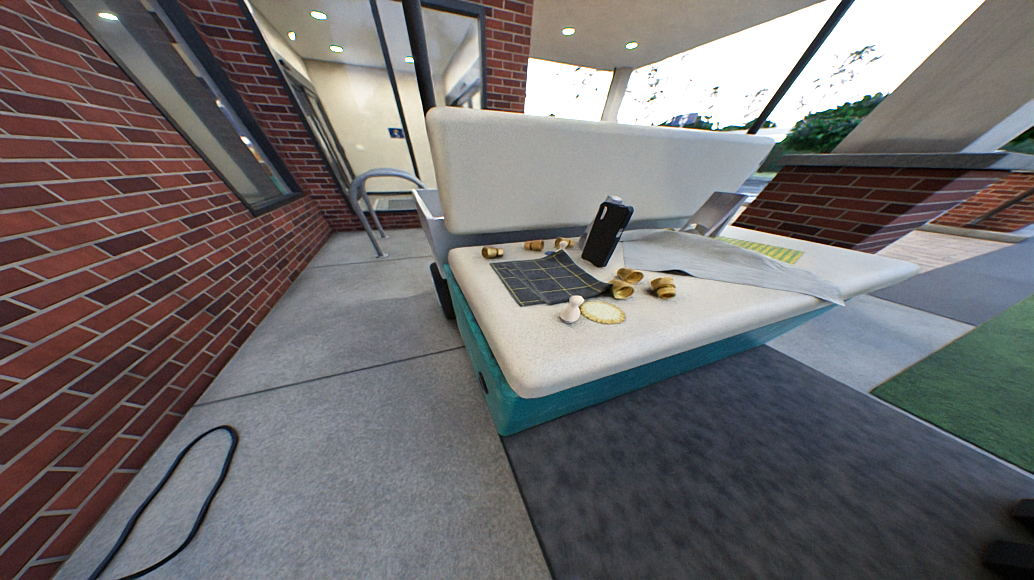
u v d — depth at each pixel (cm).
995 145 106.5
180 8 137.4
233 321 109.3
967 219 323.3
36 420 52.8
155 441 70.8
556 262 46.4
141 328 75.8
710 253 51.5
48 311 58.9
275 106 188.3
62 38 78.7
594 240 44.5
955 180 98.8
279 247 162.0
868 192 117.6
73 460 55.9
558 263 46.1
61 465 54.1
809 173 132.9
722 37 533.7
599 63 689.1
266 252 147.1
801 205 139.0
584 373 25.1
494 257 49.5
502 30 196.1
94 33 88.1
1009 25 86.8
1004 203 296.4
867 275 45.6
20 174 61.2
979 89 94.0
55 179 67.1
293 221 191.5
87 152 76.0
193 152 116.3
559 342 26.6
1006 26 87.3
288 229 180.4
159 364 77.5
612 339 27.2
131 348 71.9
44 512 50.4
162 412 74.5
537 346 25.9
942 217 338.2
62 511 52.5
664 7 436.6
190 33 144.0
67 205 67.9
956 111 98.9
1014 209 296.4
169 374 79.3
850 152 124.6
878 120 115.0
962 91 96.8
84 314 64.7
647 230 58.0
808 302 37.8
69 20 82.3
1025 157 94.9
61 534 51.5
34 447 51.5
